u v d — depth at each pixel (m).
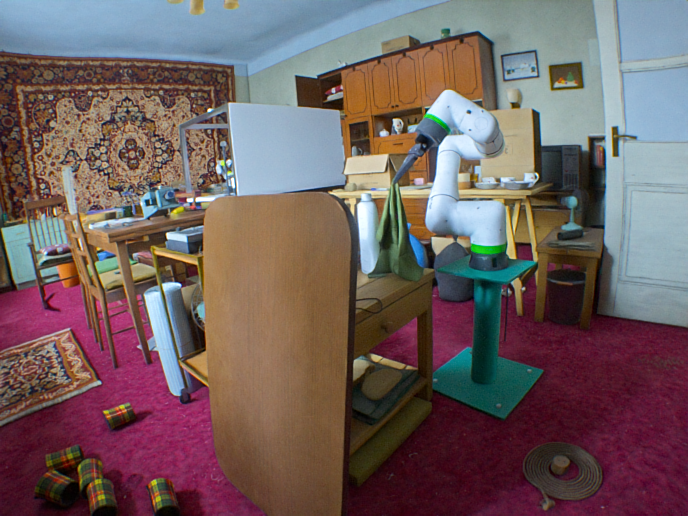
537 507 0.808
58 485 0.858
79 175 4.273
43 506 0.859
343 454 0.670
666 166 1.483
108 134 4.519
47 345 2.014
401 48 3.800
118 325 2.369
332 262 0.661
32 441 1.131
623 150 1.619
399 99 3.880
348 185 2.648
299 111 3.128
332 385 0.678
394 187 1.202
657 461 0.849
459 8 3.543
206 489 0.982
